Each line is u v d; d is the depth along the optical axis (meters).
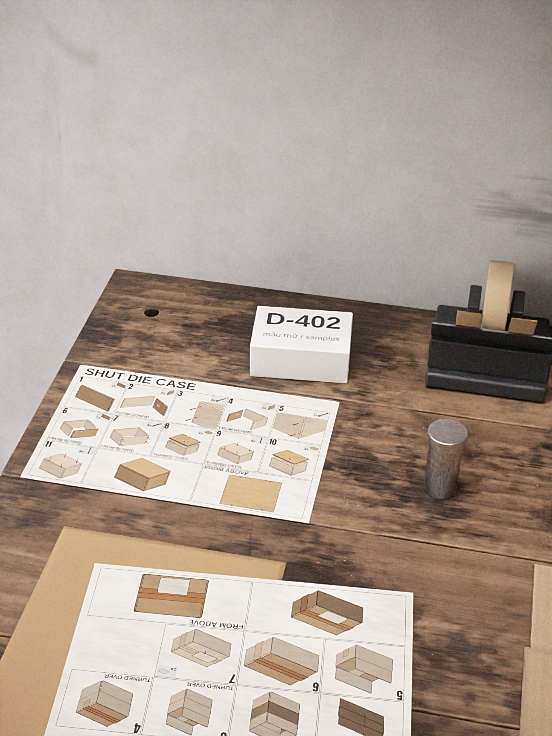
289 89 1.199
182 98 1.229
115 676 0.931
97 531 1.056
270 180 1.267
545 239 1.244
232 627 0.971
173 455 1.133
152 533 1.055
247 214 1.299
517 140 1.183
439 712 0.915
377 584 1.013
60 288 1.415
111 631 0.965
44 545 1.042
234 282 1.358
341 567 1.028
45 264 1.398
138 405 1.189
